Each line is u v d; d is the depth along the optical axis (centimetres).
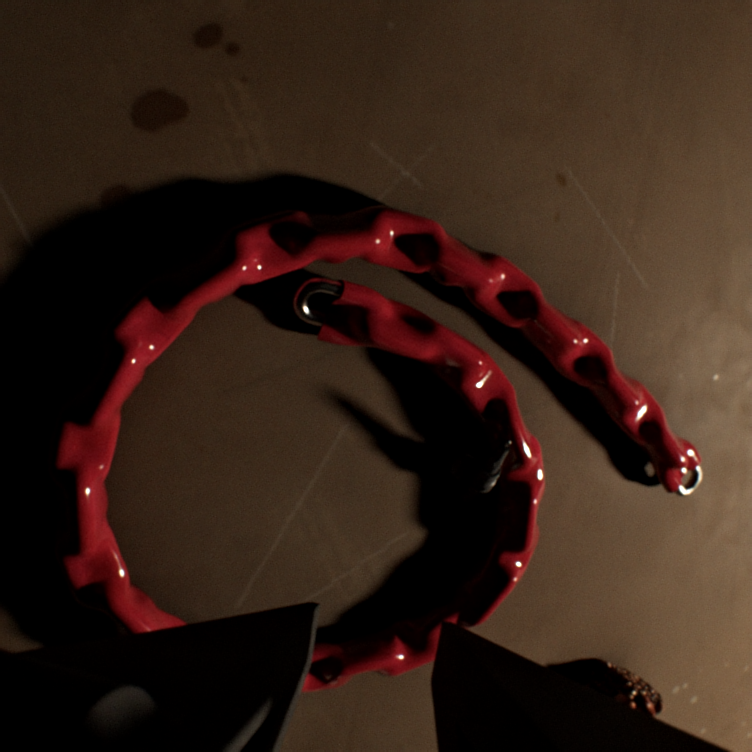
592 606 37.4
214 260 24.7
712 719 44.3
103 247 25.0
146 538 28.1
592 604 37.4
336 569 31.4
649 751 5.3
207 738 5.4
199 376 27.3
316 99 26.3
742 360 36.9
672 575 39.1
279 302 27.7
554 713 6.2
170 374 26.9
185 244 26.0
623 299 33.2
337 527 30.9
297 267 26.2
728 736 45.5
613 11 29.5
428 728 35.7
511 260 30.7
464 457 31.0
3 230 23.7
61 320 25.1
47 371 25.4
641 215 32.4
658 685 41.2
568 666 38.0
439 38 27.3
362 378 29.6
